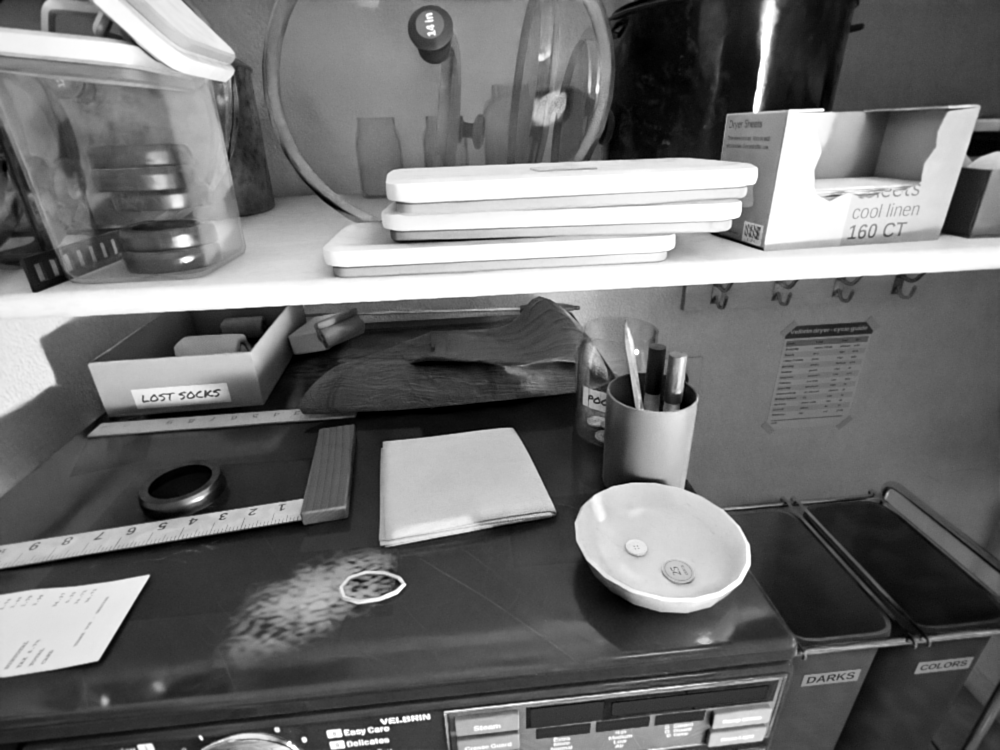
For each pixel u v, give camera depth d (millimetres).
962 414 1358
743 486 1391
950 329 1249
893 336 1242
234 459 568
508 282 420
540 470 535
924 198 463
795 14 617
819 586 1231
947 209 471
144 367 641
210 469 543
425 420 634
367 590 399
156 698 327
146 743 329
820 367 1259
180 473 539
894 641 981
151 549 447
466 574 412
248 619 379
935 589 1198
